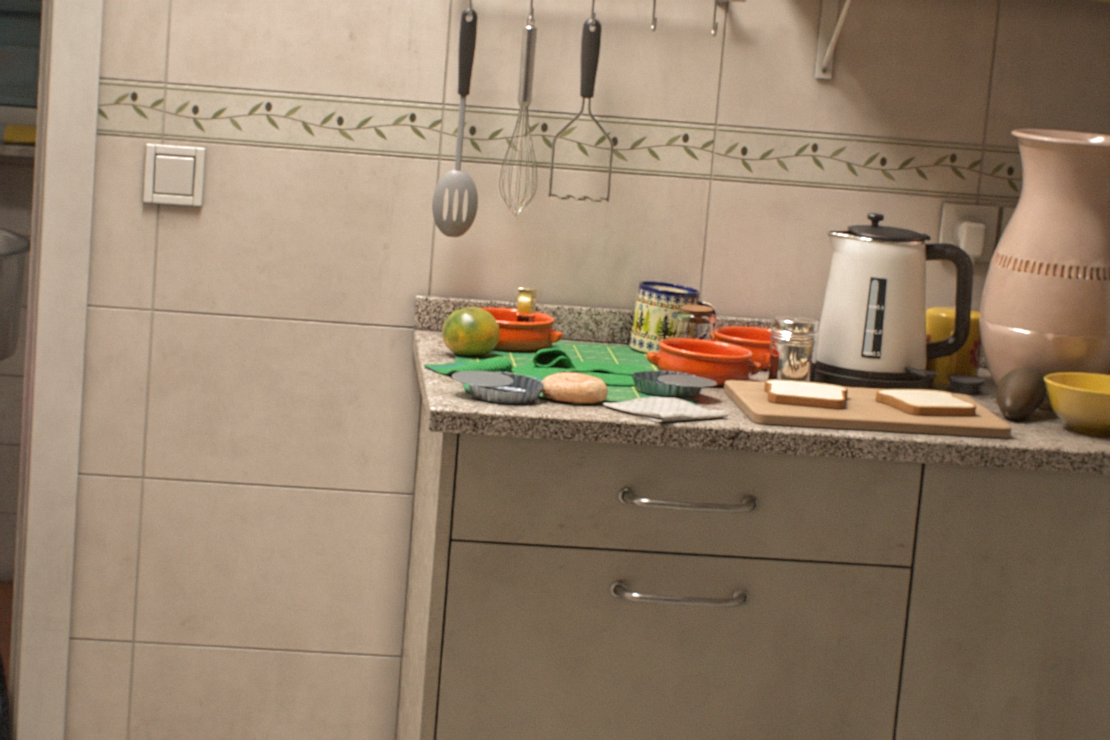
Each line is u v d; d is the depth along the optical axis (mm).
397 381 3981
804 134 3968
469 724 3481
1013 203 4014
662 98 3941
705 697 3502
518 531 3442
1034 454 3441
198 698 4040
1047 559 3509
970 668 3526
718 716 3508
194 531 3994
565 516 3443
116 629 4010
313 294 3948
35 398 3929
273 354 3958
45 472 3949
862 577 3492
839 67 3956
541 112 3931
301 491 3998
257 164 3907
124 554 3991
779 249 3996
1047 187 3679
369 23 3885
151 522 3986
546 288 3976
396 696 4065
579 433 3385
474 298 3969
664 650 3486
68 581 3981
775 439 3408
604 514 3447
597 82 3929
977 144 3995
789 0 3932
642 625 3478
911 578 3506
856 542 3483
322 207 3926
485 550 3442
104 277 3917
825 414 3458
